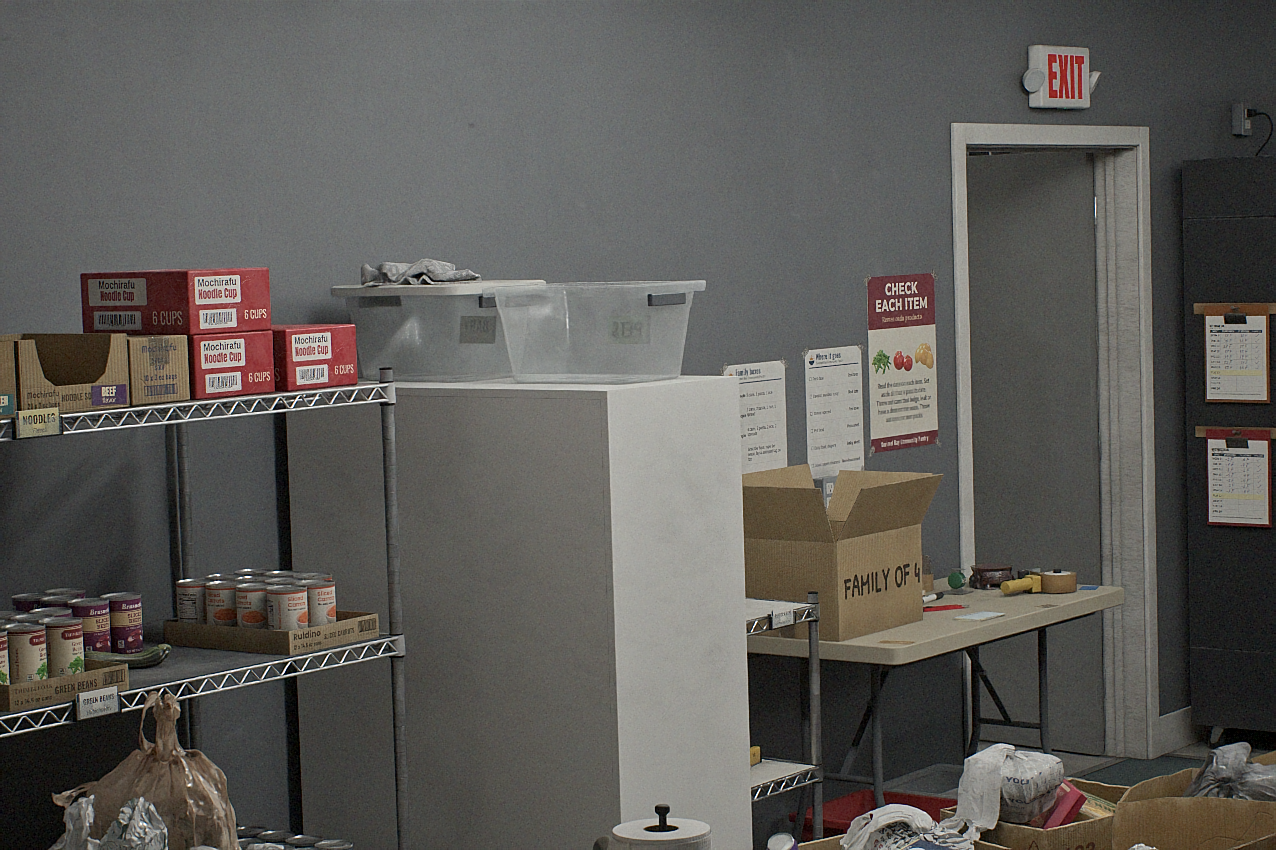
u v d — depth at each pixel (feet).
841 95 24.887
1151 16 29.667
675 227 22.937
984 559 31.005
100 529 18.012
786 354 24.275
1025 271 30.314
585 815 17.754
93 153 17.897
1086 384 29.867
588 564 17.574
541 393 17.703
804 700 23.268
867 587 22.740
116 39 18.033
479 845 18.343
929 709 26.321
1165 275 30.057
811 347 24.587
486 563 18.107
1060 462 30.183
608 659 17.534
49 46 17.588
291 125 19.332
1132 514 29.805
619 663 17.527
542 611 17.842
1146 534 29.743
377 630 17.270
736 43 23.575
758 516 22.701
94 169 17.907
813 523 22.398
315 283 19.556
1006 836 18.783
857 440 25.206
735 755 18.565
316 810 19.265
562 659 17.770
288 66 19.297
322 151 19.584
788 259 24.269
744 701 18.636
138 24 18.182
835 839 18.884
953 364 26.541
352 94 19.817
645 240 22.613
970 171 30.730
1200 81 30.636
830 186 24.776
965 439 26.648
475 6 20.866
